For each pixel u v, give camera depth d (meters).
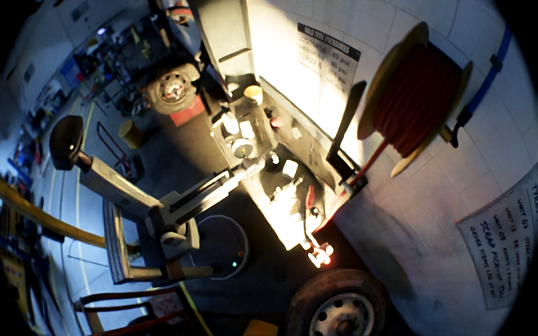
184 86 1.907
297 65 0.979
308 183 1.049
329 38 0.654
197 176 2.165
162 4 3.923
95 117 3.368
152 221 0.662
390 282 1.174
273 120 1.240
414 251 0.777
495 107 0.148
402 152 0.330
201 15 0.879
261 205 1.010
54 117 5.333
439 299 0.575
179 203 0.697
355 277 0.856
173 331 1.221
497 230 0.186
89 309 0.606
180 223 0.732
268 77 1.385
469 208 0.355
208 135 2.464
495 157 0.196
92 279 1.461
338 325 0.713
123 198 0.615
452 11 0.133
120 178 0.596
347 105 0.343
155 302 1.430
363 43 0.528
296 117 1.268
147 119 2.835
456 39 0.185
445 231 0.512
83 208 2.047
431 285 0.657
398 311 1.177
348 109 0.348
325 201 0.988
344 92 0.788
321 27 0.649
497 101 0.131
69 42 4.011
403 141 0.298
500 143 0.162
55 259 1.471
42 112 4.591
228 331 1.312
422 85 0.211
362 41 0.526
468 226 0.358
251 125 1.294
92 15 4.202
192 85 1.965
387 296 0.758
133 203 0.678
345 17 0.510
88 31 4.813
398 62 0.222
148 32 7.153
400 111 0.265
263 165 0.936
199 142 2.420
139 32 7.929
